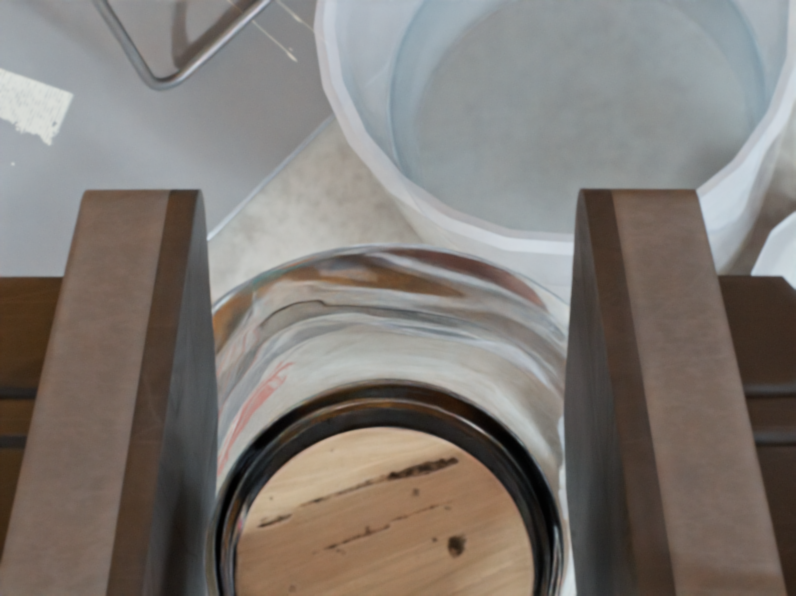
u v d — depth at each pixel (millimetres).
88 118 384
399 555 101
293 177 378
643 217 113
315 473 101
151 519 92
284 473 101
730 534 91
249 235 377
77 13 388
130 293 107
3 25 390
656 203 114
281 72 380
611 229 112
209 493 122
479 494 101
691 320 105
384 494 101
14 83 387
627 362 102
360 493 101
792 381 107
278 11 382
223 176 378
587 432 113
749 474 95
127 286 107
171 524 101
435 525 101
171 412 101
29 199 382
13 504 93
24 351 109
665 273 108
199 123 380
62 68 386
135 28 386
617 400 99
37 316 112
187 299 109
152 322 105
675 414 99
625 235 111
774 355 109
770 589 88
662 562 90
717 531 92
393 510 101
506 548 101
